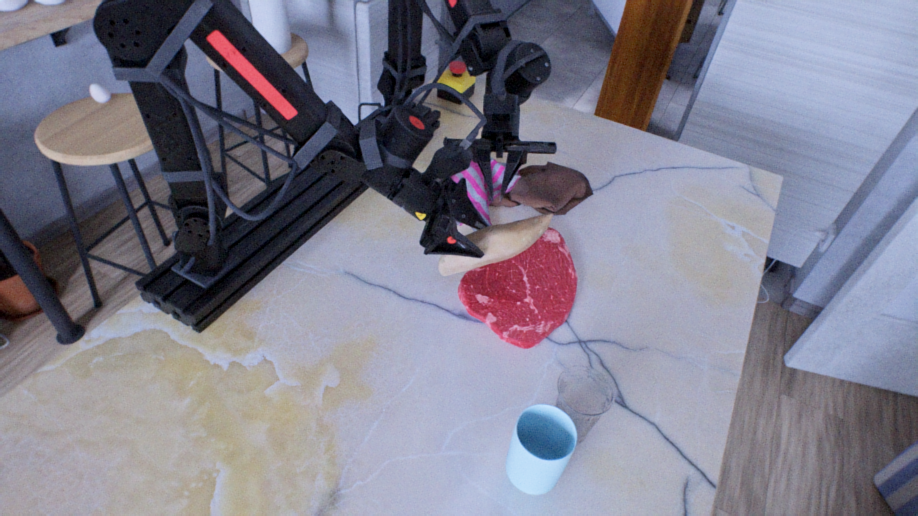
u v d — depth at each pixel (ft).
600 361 2.699
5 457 2.172
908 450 4.943
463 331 2.771
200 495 2.121
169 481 2.150
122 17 1.803
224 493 2.133
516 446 2.033
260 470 2.205
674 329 2.876
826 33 5.306
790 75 5.659
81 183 6.859
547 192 3.533
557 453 2.242
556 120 4.297
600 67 11.223
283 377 2.513
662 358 2.738
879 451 5.497
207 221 2.443
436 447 2.326
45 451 2.199
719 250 3.343
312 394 2.462
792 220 6.544
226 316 2.734
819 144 5.916
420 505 2.152
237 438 2.293
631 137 4.196
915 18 4.933
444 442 2.344
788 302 6.714
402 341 2.701
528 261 3.080
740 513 4.960
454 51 2.888
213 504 2.101
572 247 3.271
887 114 5.464
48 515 2.034
